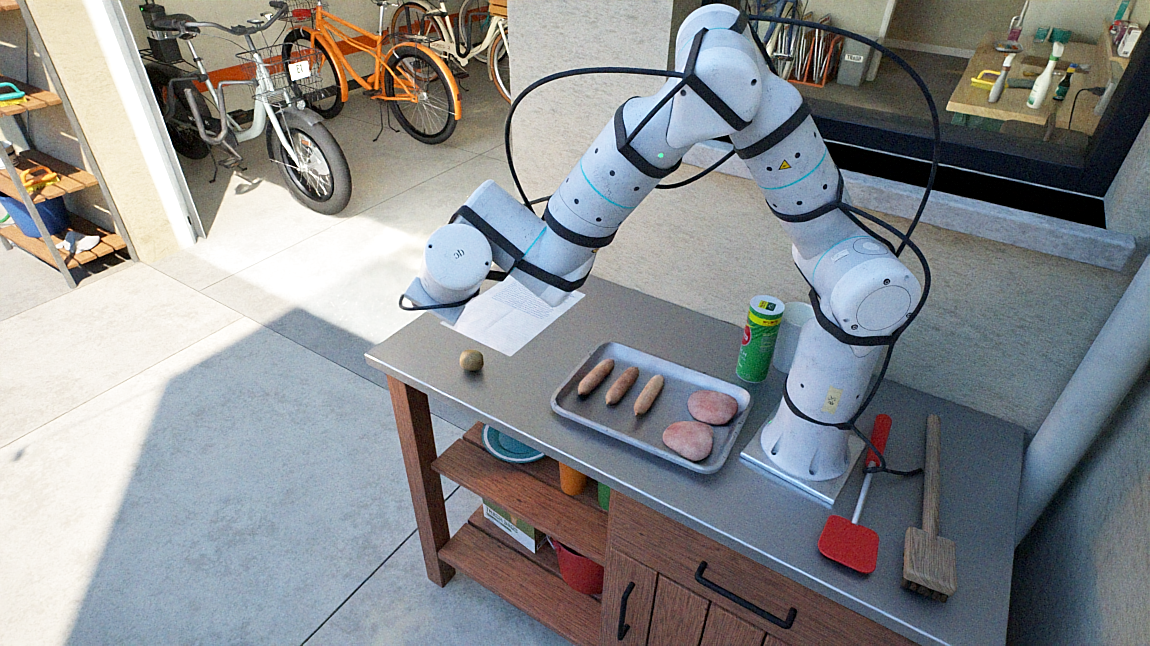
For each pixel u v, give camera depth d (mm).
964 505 1103
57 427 2379
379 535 2040
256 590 1880
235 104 4889
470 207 955
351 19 5500
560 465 1499
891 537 1047
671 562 1189
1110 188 1112
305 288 3161
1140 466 979
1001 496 1121
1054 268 1102
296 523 2069
